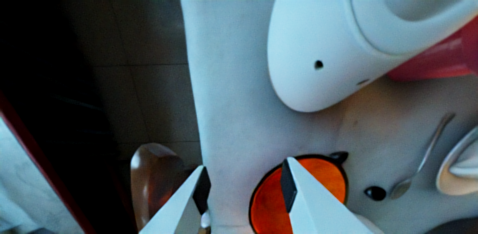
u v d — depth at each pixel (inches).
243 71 6.87
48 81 17.35
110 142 26.42
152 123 31.05
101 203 32.22
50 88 19.61
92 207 30.03
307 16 3.50
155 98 28.79
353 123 8.12
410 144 8.75
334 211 2.00
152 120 30.76
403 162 9.33
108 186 34.28
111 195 35.09
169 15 23.21
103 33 24.09
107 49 25.08
